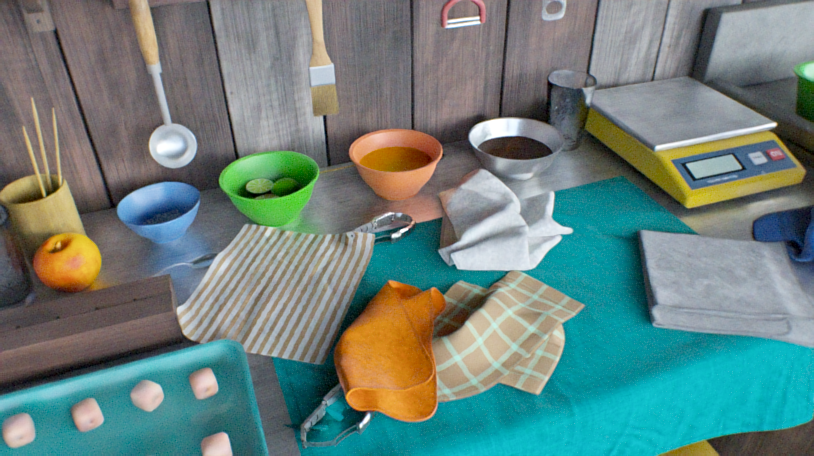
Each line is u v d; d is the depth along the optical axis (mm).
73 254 740
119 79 852
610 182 979
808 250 802
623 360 673
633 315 731
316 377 661
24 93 818
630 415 642
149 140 912
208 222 905
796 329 699
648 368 659
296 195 848
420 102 1041
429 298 720
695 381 661
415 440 592
